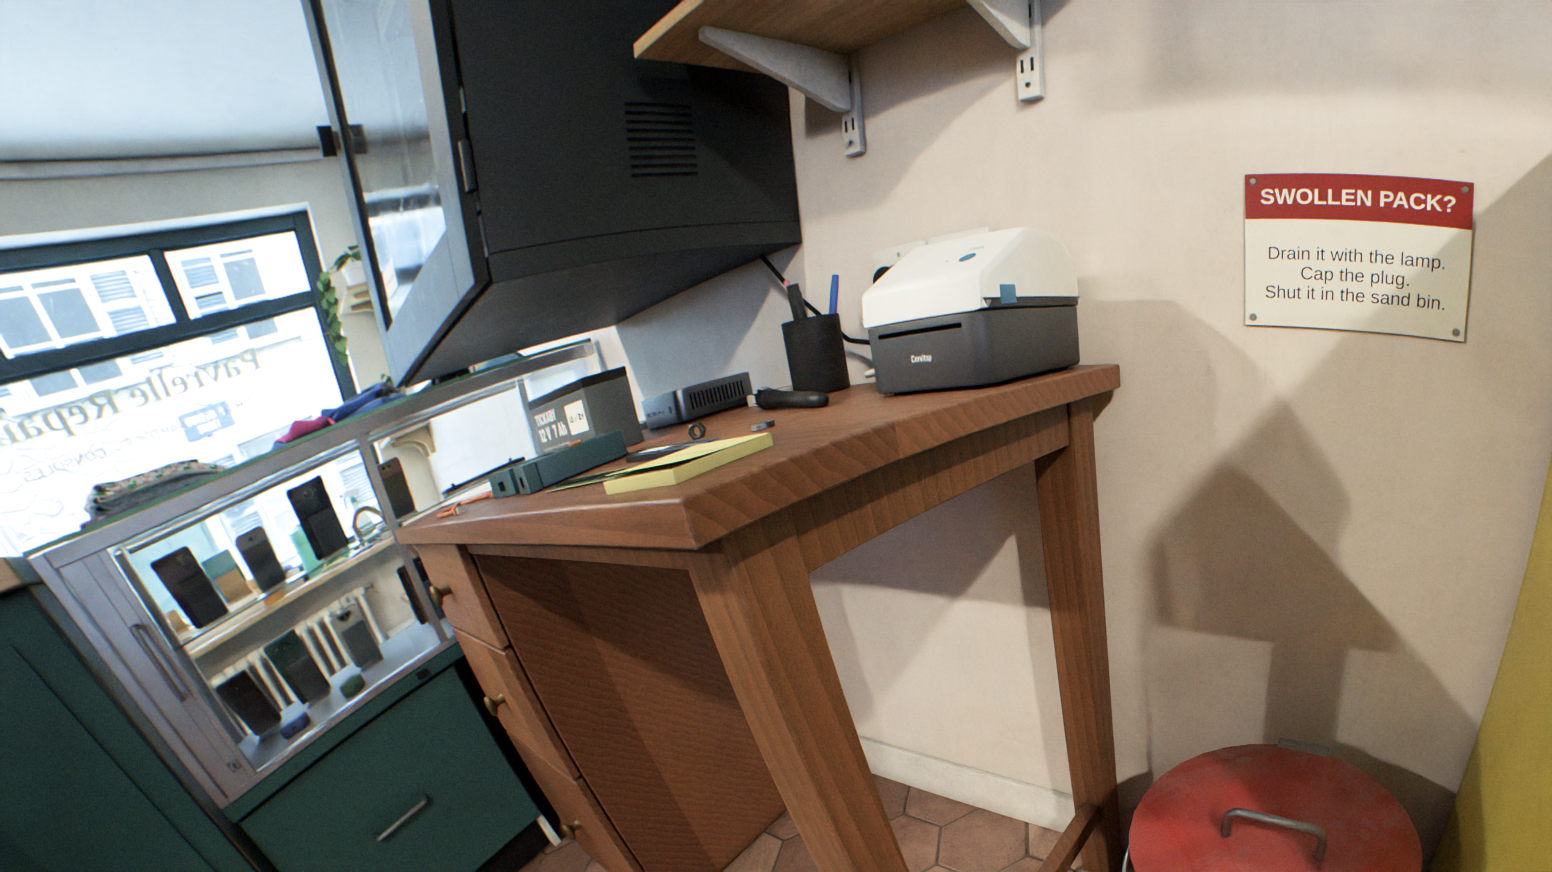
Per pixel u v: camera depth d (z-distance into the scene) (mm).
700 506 242
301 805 515
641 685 800
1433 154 391
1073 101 463
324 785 555
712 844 970
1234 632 752
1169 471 669
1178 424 634
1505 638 618
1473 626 627
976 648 933
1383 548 623
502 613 575
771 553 313
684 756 894
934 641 960
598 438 433
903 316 435
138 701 264
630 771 801
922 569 887
